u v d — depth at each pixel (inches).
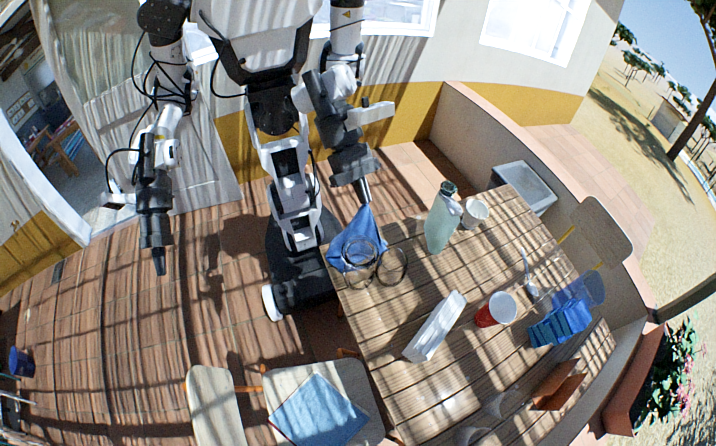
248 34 14.44
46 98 98.24
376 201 68.92
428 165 79.27
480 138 64.23
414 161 79.95
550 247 28.06
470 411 17.28
